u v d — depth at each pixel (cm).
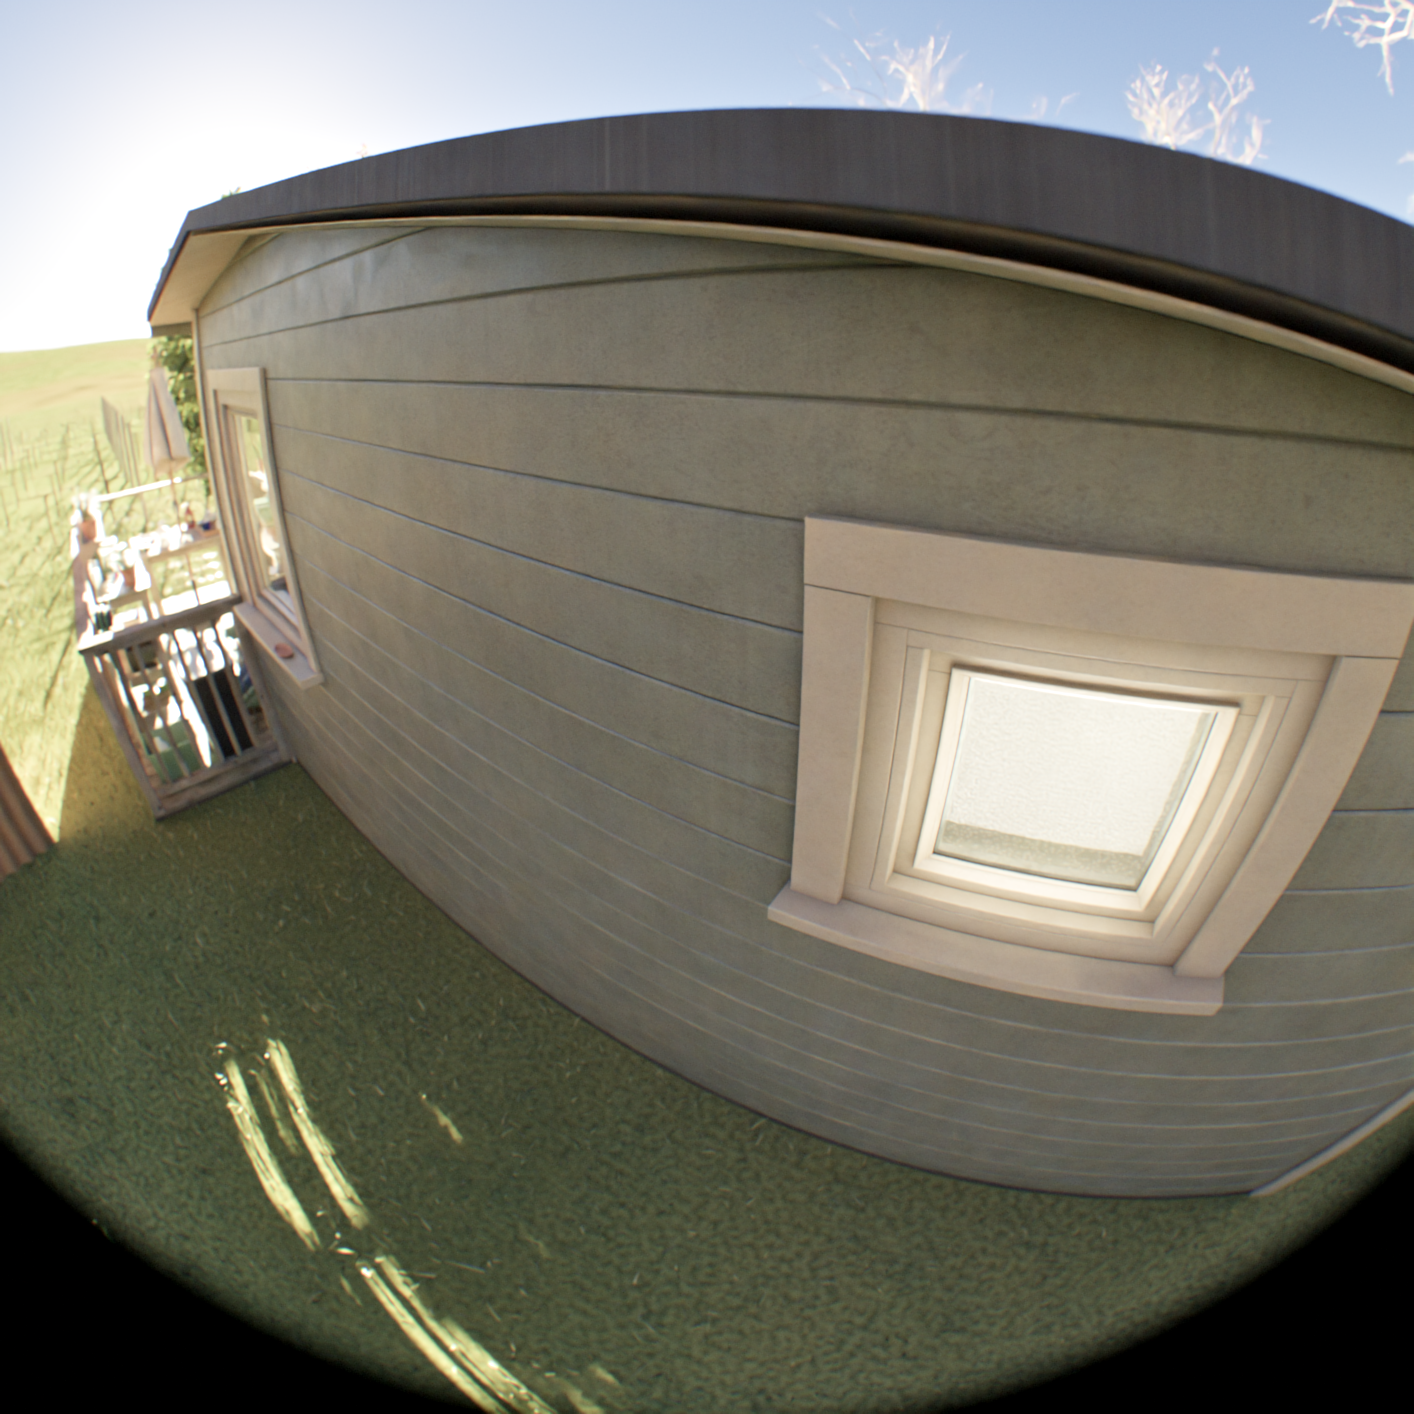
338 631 165.5
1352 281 21.5
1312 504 40.4
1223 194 25.4
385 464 124.7
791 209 46.6
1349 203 20.6
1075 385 53.1
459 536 112.5
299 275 140.9
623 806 101.8
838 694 70.8
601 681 97.1
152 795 192.2
